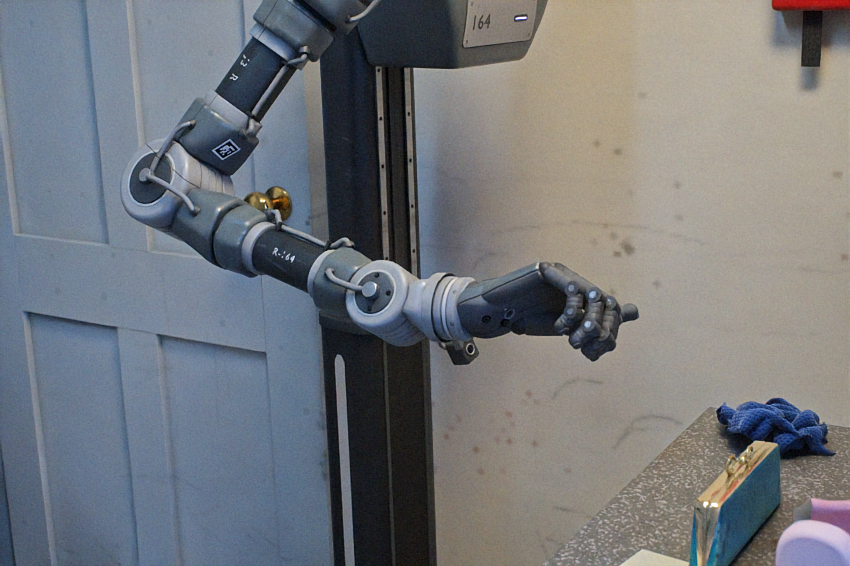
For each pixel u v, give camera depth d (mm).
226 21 1932
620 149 1820
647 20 1757
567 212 1886
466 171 1956
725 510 965
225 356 2093
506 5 1520
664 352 1858
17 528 2479
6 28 2196
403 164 1669
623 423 1919
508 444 2032
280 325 1994
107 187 2132
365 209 1635
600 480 1962
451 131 1954
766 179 1724
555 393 1967
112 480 2316
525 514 2047
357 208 1636
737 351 1801
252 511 2141
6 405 2411
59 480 2398
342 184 1641
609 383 1916
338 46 1595
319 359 1967
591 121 1833
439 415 2088
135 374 2199
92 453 2329
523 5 1545
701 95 1742
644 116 1791
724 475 1011
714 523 960
